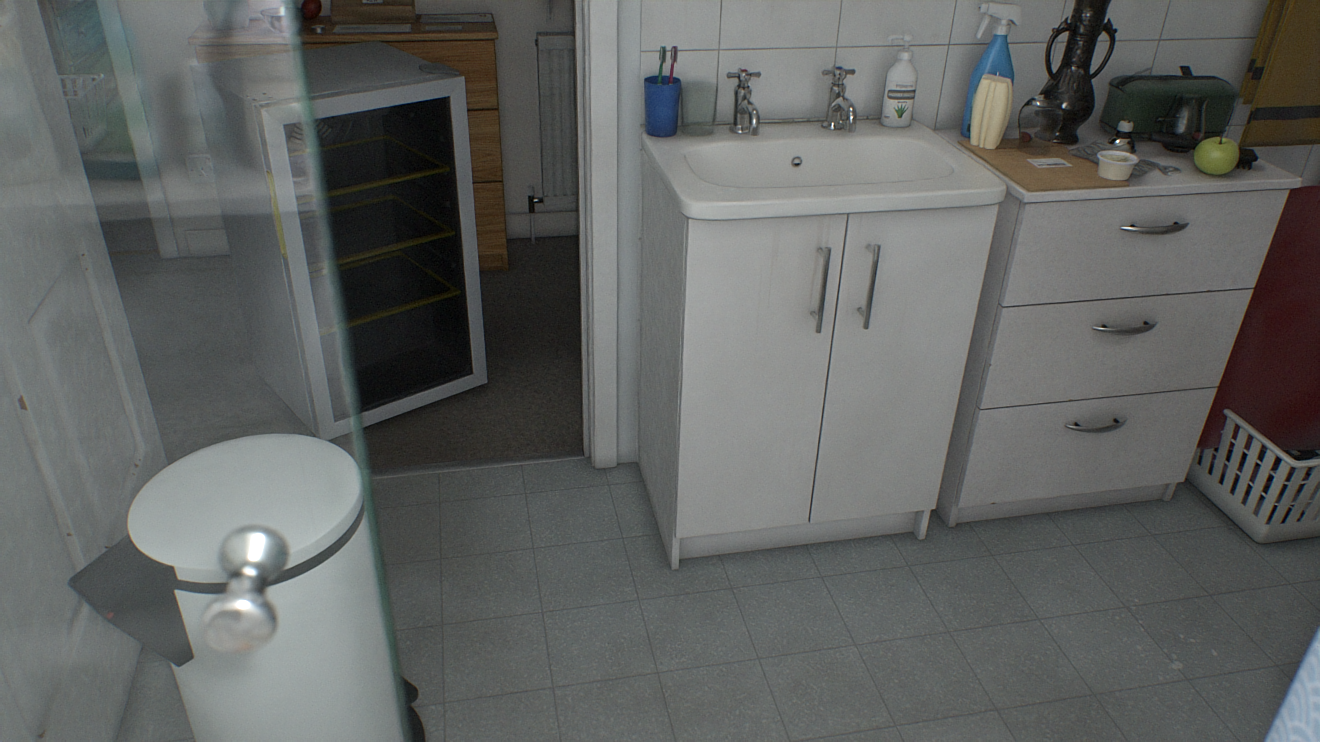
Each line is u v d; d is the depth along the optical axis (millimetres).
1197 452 2411
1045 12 2099
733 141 1977
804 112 2103
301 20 2924
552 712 1809
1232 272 2053
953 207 1775
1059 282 1977
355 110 2194
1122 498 2376
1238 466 2403
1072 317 2029
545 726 1782
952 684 1889
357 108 2195
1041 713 1835
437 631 1974
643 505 2334
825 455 2043
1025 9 2086
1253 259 2047
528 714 1804
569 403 2709
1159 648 1982
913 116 2158
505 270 3429
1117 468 2278
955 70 2124
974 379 2113
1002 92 1987
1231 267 2046
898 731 1792
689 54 1992
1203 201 1948
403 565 2137
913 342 1942
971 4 2057
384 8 3051
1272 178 1953
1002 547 2236
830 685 1880
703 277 1776
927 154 1985
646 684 1871
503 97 3412
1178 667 1940
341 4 3054
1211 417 2294
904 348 1945
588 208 2115
